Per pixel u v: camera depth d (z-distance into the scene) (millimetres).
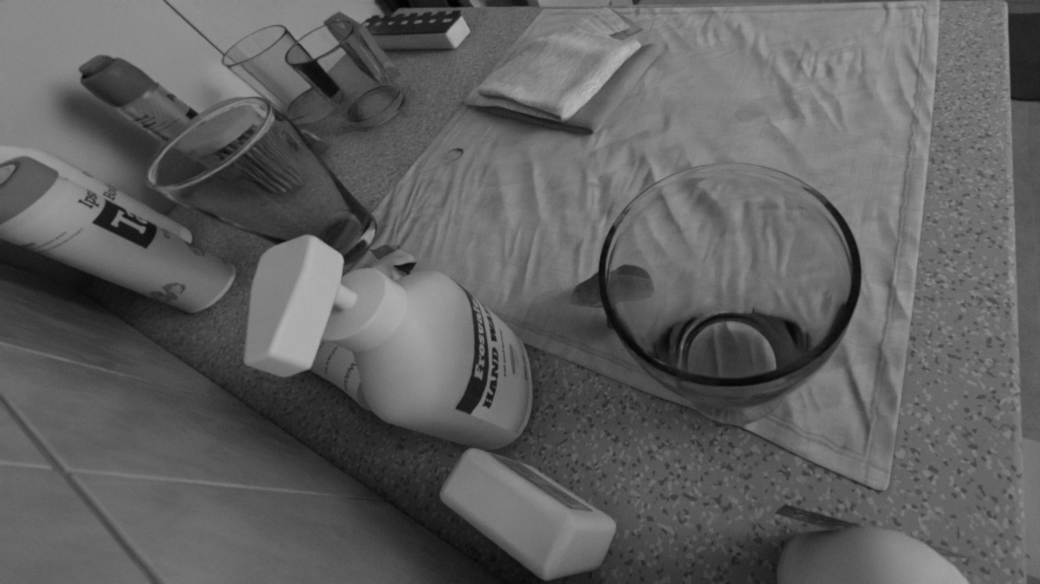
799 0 1940
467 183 408
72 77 435
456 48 573
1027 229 1121
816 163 326
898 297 256
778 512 174
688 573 206
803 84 378
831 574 102
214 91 534
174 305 383
